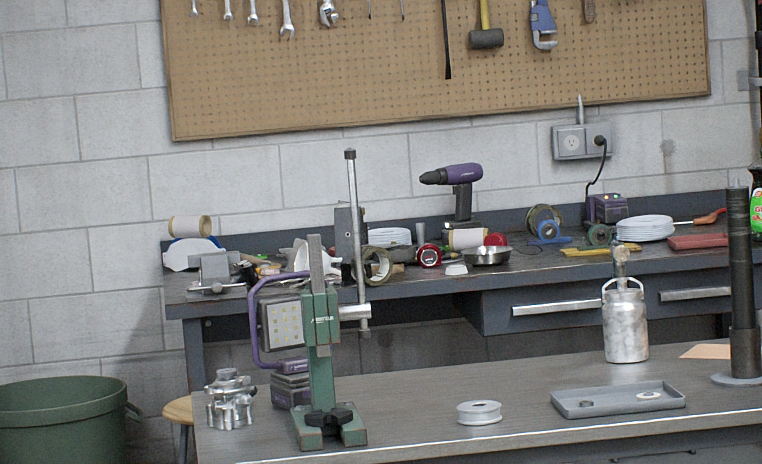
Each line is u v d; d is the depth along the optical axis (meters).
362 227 6.042
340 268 6.039
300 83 6.347
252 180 6.394
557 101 6.445
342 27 6.340
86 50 6.287
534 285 5.804
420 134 6.436
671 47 6.466
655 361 4.498
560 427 3.964
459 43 6.388
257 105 6.340
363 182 6.434
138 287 6.394
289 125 6.359
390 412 4.207
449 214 6.470
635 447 4.021
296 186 6.412
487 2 6.336
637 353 4.491
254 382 6.473
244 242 6.406
